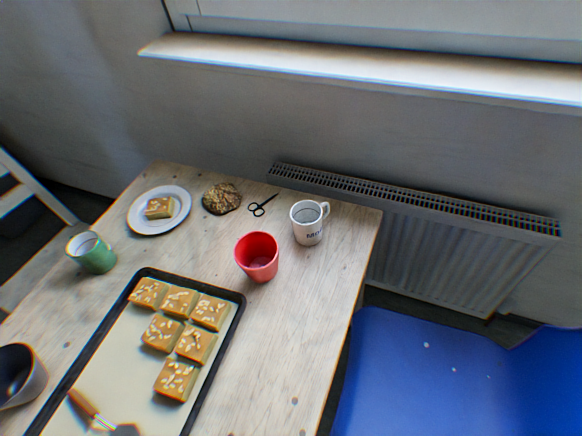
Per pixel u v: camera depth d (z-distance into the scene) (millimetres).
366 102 883
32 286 1223
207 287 800
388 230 1113
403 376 925
